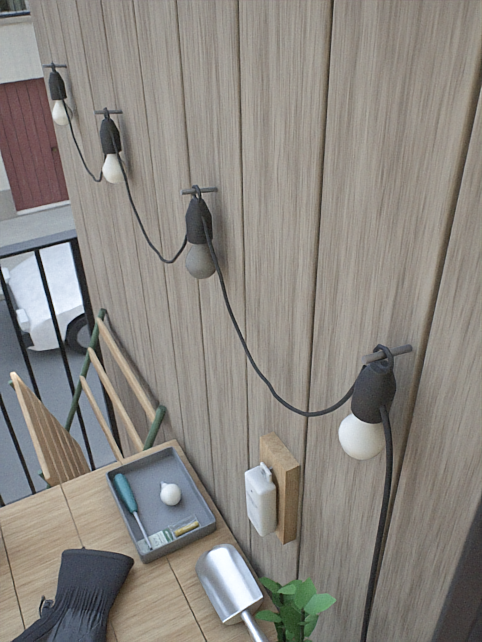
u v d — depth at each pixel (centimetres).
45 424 144.4
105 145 89.8
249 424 80.3
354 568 64.0
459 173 34.8
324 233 49.3
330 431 59.3
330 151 45.0
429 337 41.3
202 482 115.0
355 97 40.6
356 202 44.1
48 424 147.6
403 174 38.6
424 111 35.4
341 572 67.5
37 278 790.4
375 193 41.8
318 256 51.3
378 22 36.5
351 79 40.4
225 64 55.7
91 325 177.2
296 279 56.0
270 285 61.5
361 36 38.2
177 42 63.9
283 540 76.1
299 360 60.7
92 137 110.4
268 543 88.9
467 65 31.7
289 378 64.2
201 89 62.1
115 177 92.3
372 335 47.5
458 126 33.4
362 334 48.7
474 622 15.6
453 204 36.0
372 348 48.0
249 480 71.8
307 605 58.6
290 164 50.8
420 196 37.9
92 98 102.5
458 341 38.8
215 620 93.3
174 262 88.5
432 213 37.4
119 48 81.5
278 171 52.9
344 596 68.8
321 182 47.9
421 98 35.3
